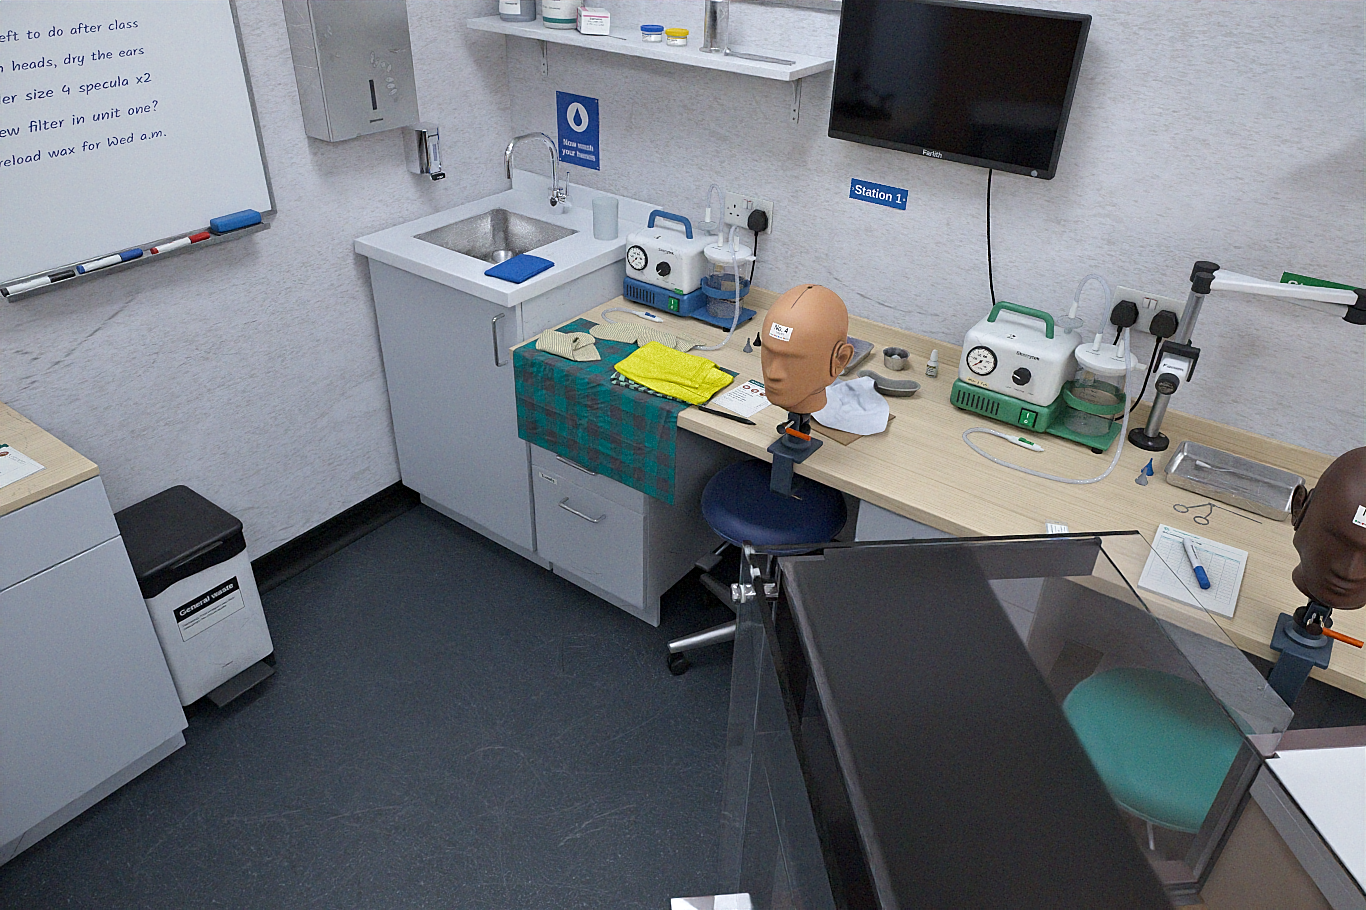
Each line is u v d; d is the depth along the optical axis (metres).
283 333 2.491
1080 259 2.061
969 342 2.033
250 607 2.320
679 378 2.157
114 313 2.124
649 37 2.309
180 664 2.212
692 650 2.546
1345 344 1.834
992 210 2.129
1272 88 1.734
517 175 2.914
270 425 2.553
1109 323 2.081
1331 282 1.803
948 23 1.945
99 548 1.841
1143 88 1.855
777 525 2.155
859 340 2.355
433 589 2.726
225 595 2.248
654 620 2.610
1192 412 2.056
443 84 2.636
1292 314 1.866
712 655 2.533
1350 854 0.959
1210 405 2.028
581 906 1.923
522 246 2.808
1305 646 1.494
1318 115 1.710
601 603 2.695
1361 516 1.294
